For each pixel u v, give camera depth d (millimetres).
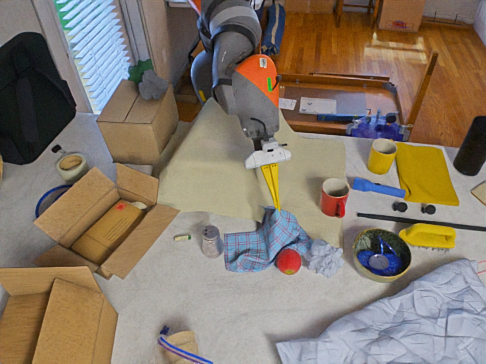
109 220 1147
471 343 766
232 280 1014
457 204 1157
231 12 937
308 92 3203
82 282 836
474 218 1128
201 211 1187
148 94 1258
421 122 2900
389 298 923
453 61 3577
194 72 1400
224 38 930
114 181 1295
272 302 966
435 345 794
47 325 740
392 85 3240
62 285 812
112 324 908
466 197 1189
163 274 1035
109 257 997
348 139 1410
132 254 993
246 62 892
